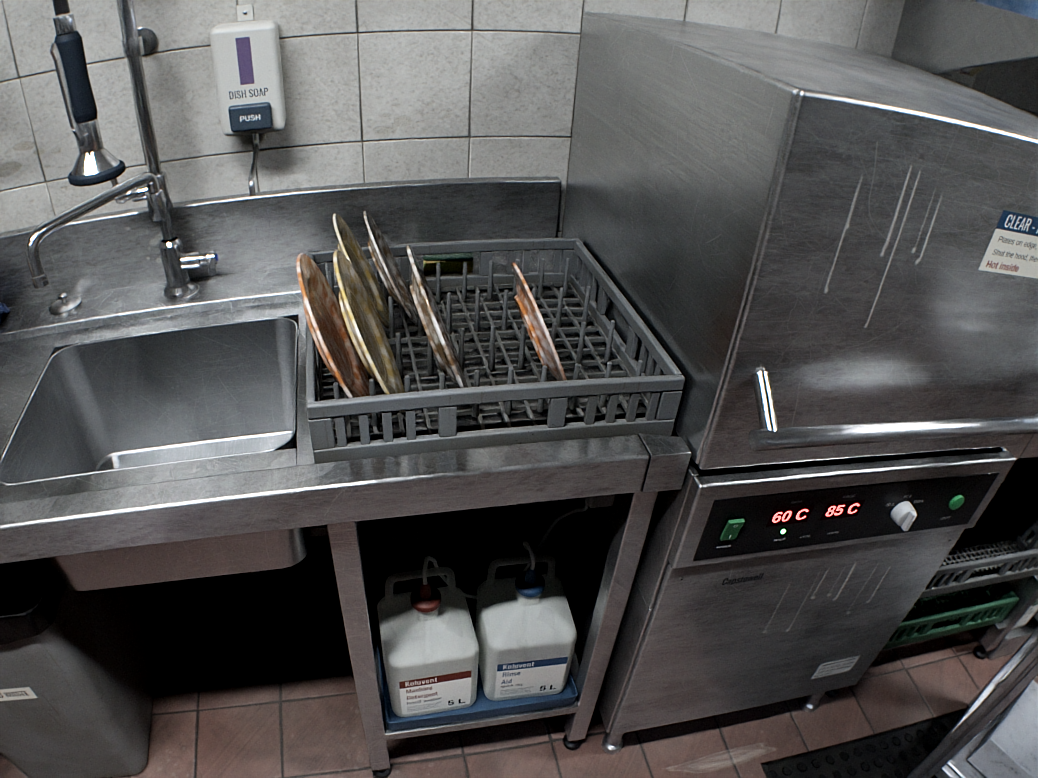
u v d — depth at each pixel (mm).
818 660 1406
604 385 905
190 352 1222
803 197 657
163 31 981
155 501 846
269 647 1774
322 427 875
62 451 1150
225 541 1062
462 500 927
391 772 1547
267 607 1865
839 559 1147
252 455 938
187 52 1017
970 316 803
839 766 1552
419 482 891
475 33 1087
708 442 896
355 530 973
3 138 1036
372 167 1241
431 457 913
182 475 908
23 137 1046
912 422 844
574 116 1178
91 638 1274
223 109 1037
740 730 1632
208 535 889
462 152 1249
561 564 1688
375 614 1594
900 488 1016
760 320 766
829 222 682
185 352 1220
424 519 1822
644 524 1071
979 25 936
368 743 1407
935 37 1045
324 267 1203
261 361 1265
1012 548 1574
